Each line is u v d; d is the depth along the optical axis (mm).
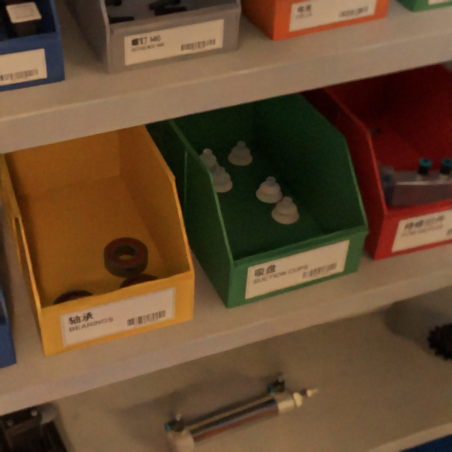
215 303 724
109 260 751
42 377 661
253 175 877
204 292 736
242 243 784
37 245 793
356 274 748
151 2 609
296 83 544
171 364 698
